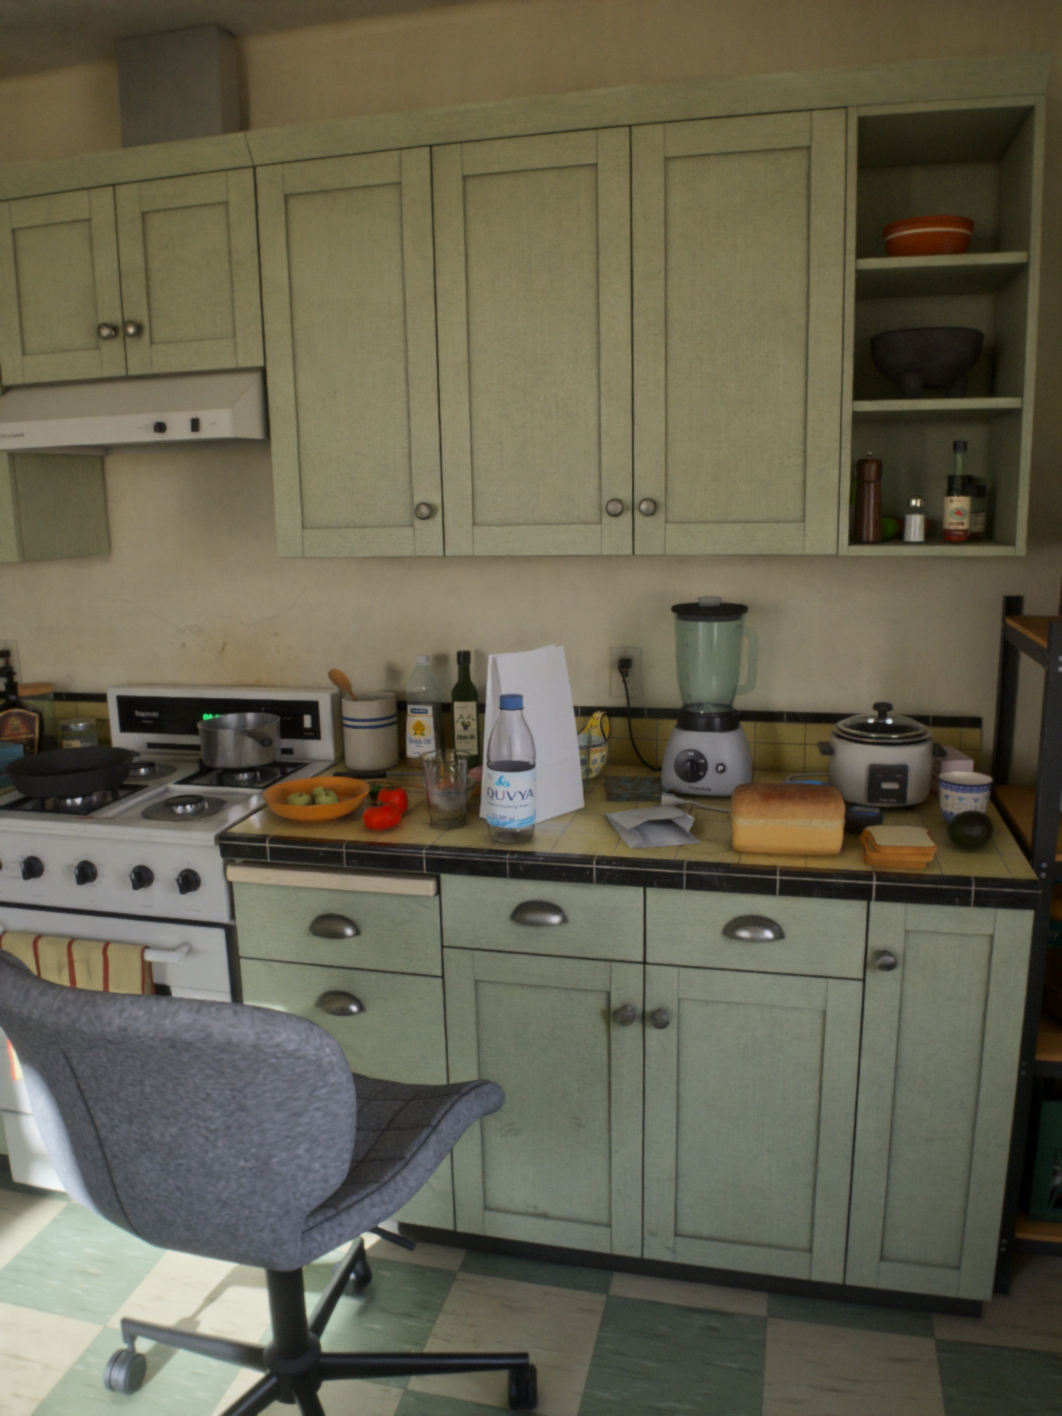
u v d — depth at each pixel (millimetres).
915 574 2185
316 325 2037
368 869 1962
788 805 1755
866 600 2219
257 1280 2060
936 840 1842
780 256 1816
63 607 2686
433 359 1989
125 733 2605
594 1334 1911
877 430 2125
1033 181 1691
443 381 1994
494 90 2181
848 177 1757
